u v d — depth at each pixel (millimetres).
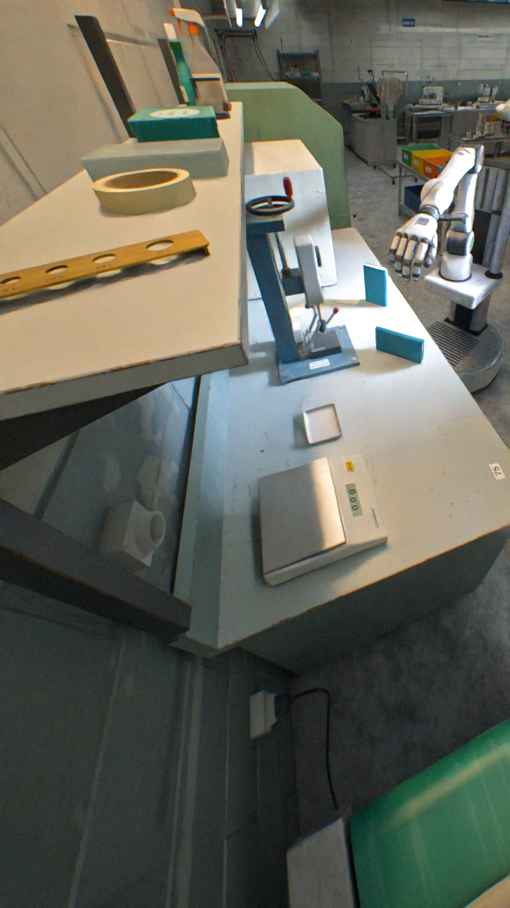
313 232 1245
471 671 1082
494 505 719
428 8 7023
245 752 656
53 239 315
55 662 316
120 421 502
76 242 310
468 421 887
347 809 476
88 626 365
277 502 653
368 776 924
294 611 582
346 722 1000
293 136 1646
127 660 406
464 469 783
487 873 404
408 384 990
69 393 181
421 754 953
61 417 206
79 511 385
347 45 6945
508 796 446
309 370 1012
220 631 562
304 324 1219
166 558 541
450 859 411
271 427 875
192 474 642
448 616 1190
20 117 436
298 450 823
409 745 965
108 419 475
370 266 1217
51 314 221
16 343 198
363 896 393
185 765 468
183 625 451
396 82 5004
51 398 180
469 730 987
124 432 505
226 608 585
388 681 1065
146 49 1119
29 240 314
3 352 192
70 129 547
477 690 1049
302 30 6572
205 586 551
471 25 7461
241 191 436
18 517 260
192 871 433
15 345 197
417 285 2951
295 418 897
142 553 430
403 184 5386
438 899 391
